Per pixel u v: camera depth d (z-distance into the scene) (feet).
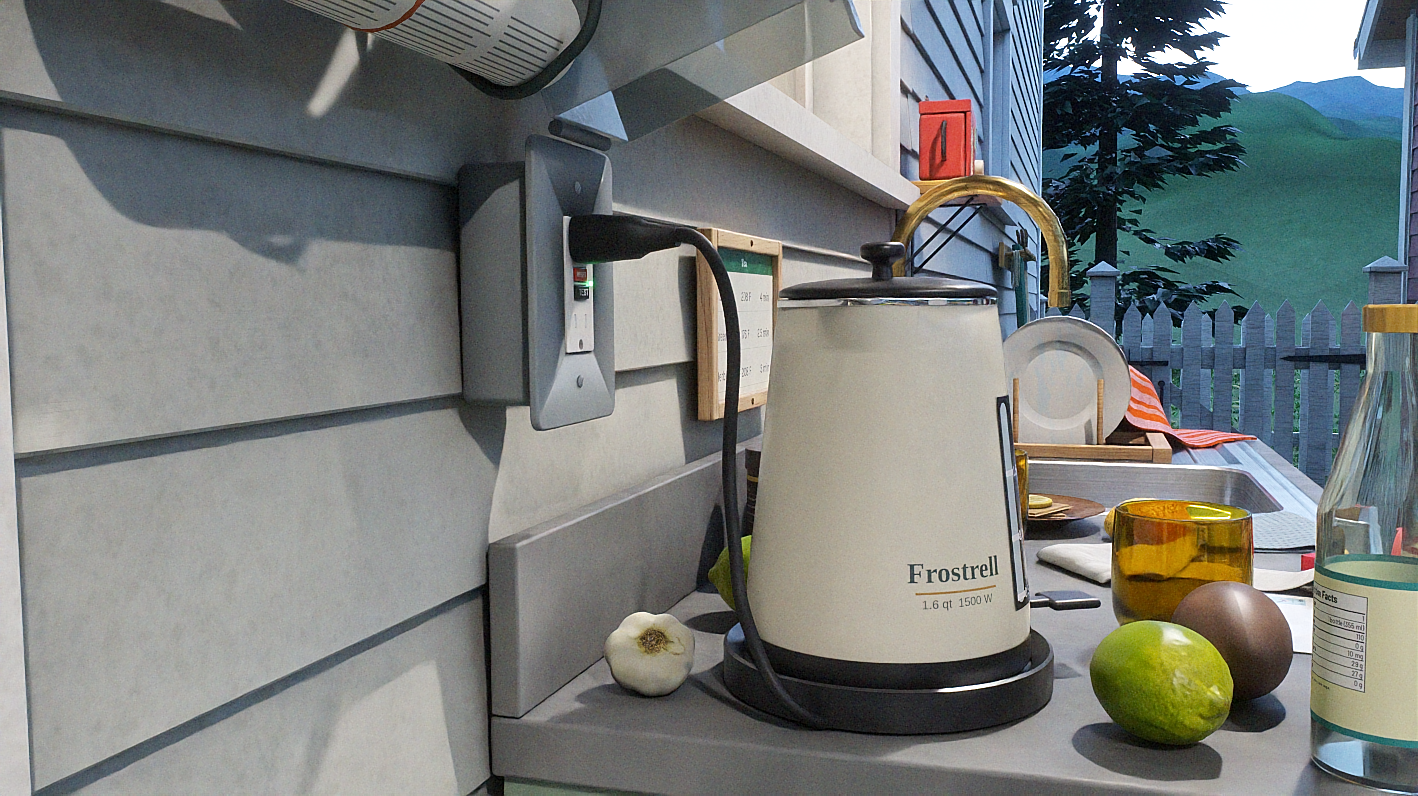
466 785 1.930
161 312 1.291
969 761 1.762
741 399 3.228
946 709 1.863
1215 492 4.865
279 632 1.477
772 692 1.862
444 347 1.852
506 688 1.960
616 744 1.907
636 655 2.040
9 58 1.093
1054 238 4.416
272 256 1.475
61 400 1.158
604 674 2.194
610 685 2.130
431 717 1.846
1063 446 5.173
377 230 1.700
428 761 1.829
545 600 2.042
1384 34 19.121
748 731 1.893
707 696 2.065
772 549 2.019
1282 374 14.514
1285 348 14.482
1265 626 1.944
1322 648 1.698
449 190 1.904
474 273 1.860
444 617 1.904
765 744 1.838
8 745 0.984
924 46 7.147
